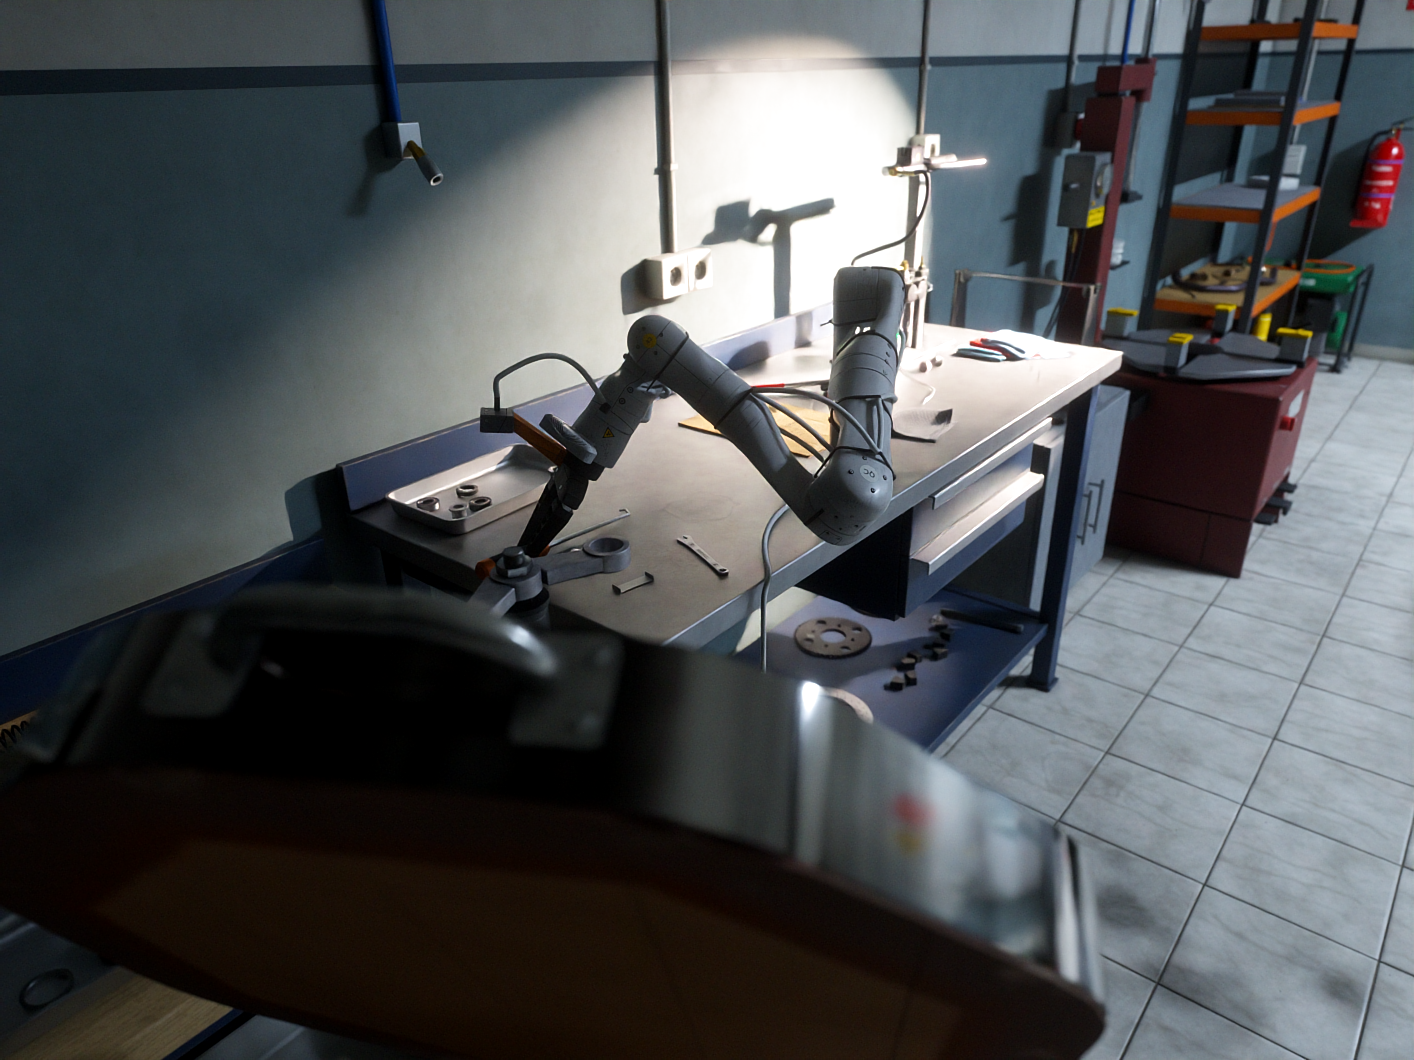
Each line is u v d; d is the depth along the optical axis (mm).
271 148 1307
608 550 990
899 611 1750
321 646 369
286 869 416
